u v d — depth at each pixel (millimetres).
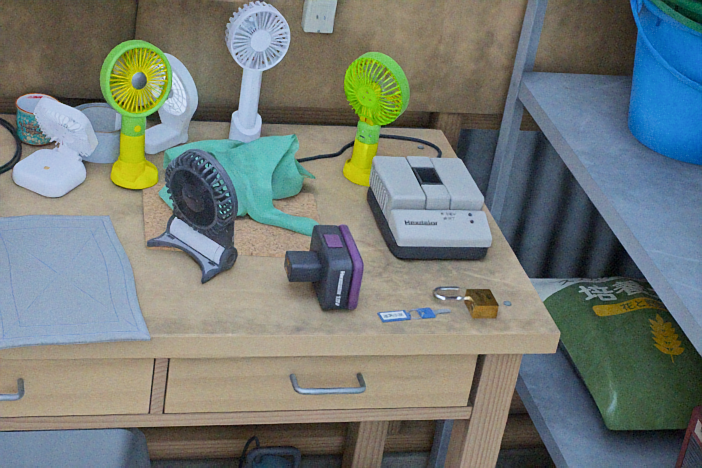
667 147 2304
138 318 1954
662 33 2231
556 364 2514
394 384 2131
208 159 2021
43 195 2186
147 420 2058
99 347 1925
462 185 2268
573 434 2354
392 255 2207
